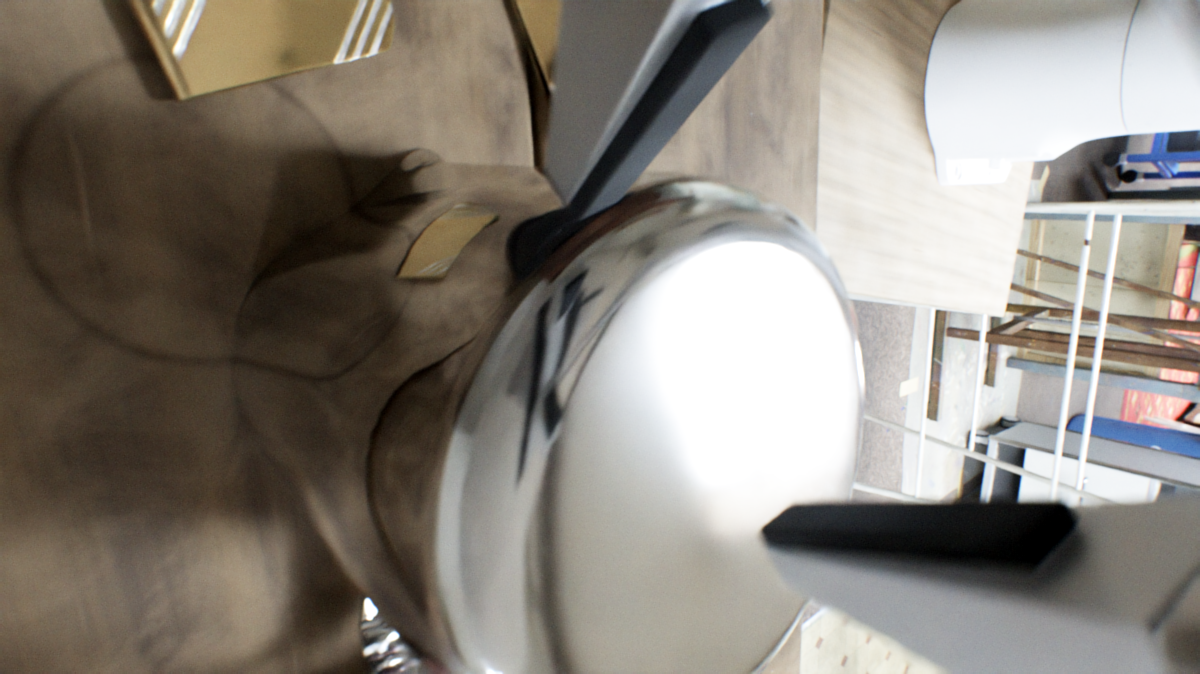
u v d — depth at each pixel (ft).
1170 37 1.585
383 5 0.527
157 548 0.495
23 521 0.442
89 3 0.421
